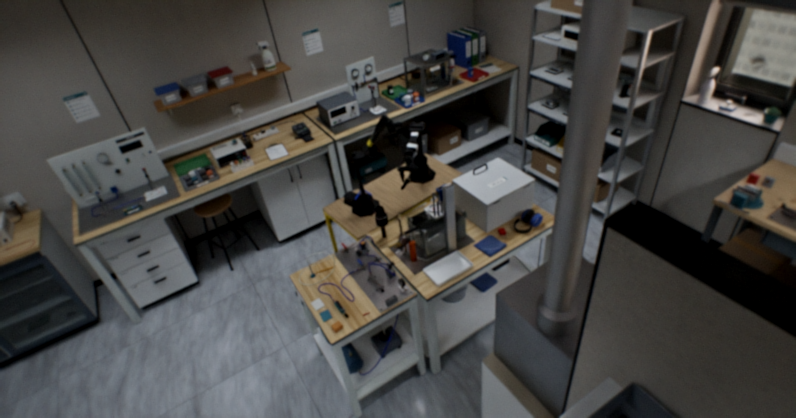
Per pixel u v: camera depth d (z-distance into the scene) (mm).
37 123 3252
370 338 2992
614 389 1103
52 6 2992
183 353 3368
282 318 3519
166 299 3828
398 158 4846
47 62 3117
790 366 721
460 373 2979
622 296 978
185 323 3595
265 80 3984
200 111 3815
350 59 4323
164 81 3560
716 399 875
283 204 3958
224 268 4045
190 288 3897
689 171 3497
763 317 724
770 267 2844
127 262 3433
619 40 997
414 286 2596
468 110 5074
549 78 3751
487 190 2833
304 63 4099
